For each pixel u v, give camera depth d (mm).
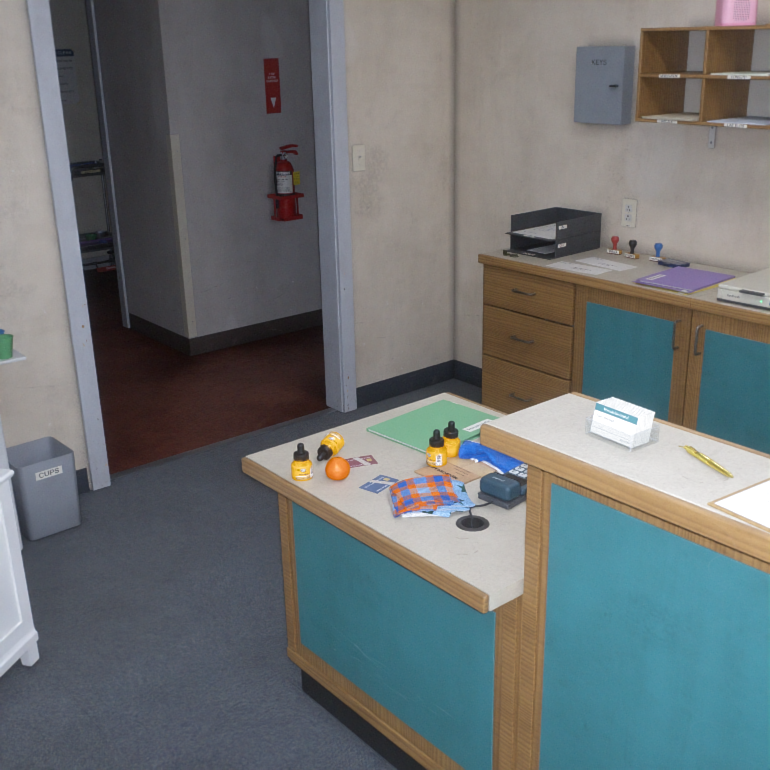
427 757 2214
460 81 4589
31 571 3326
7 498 2644
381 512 2082
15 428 3662
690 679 1552
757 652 1438
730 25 3279
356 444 2435
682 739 1595
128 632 2967
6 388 3601
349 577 2299
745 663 1460
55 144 3471
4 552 2659
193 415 4695
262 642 2903
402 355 4853
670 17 3658
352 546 2256
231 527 3599
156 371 5341
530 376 4022
